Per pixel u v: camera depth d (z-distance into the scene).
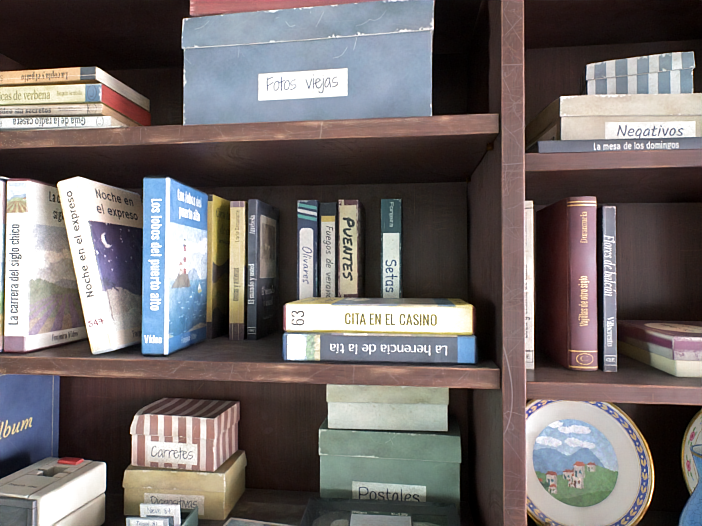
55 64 0.764
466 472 0.703
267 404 0.742
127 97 0.641
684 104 0.518
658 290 0.677
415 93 0.487
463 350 0.470
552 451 0.630
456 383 0.458
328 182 0.715
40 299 0.550
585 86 0.573
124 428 0.769
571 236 0.511
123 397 0.771
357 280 0.618
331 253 0.627
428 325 0.476
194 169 0.626
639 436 0.615
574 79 0.697
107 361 0.502
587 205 0.508
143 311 0.513
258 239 0.643
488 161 0.526
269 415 0.741
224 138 0.491
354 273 0.619
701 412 0.614
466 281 0.709
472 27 0.644
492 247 0.501
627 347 0.594
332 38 0.503
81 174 0.661
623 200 0.654
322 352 0.482
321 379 0.474
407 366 0.465
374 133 0.473
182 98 0.769
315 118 0.503
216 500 0.647
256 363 0.482
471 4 0.588
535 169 0.461
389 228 0.616
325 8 0.502
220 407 0.705
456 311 0.473
